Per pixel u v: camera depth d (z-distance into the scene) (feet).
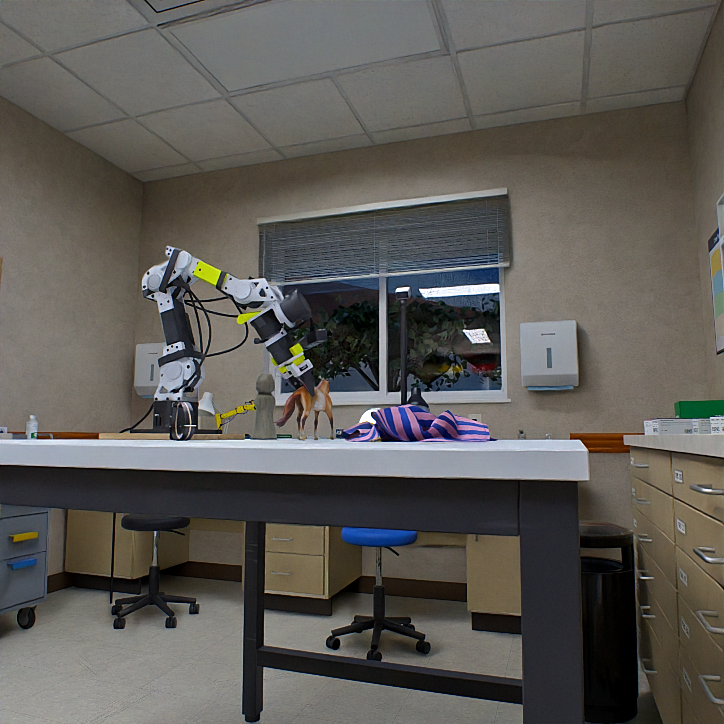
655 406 9.917
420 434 3.631
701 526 3.596
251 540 6.231
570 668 1.579
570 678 1.576
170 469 2.048
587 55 9.140
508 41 8.840
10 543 8.376
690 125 10.048
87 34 8.604
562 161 10.887
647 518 5.914
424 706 6.384
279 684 6.953
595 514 10.010
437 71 9.568
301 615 9.691
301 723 5.990
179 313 4.718
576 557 1.608
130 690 6.718
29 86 9.893
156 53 9.080
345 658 5.849
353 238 11.889
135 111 10.742
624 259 10.349
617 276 10.353
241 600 10.554
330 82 9.885
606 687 5.931
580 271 10.560
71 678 7.013
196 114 10.869
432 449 1.748
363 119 11.066
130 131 11.461
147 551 11.080
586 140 10.795
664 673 5.018
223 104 10.542
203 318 12.905
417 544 10.889
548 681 1.594
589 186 10.683
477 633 8.794
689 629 3.972
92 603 10.222
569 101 10.442
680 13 8.126
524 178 11.072
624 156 10.550
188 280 4.918
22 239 10.582
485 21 8.369
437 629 8.989
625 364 10.144
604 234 10.504
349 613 9.813
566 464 1.615
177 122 11.146
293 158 12.679
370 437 3.594
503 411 10.693
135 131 11.464
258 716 6.044
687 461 3.946
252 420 12.241
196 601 10.456
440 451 1.737
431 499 1.762
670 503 4.599
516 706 6.365
